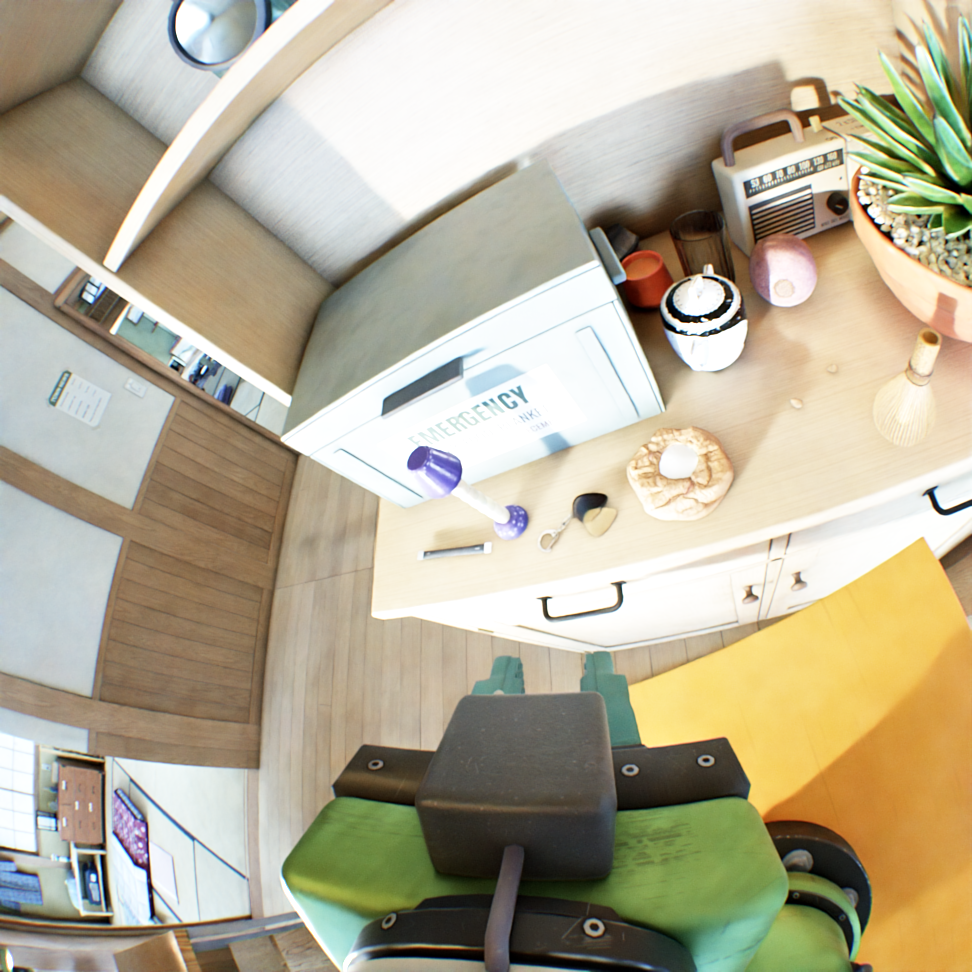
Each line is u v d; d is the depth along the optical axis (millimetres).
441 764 63
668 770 77
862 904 139
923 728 205
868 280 353
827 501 316
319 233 551
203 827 1877
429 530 565
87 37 173
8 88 125
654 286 471
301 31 175
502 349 363
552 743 66
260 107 327
